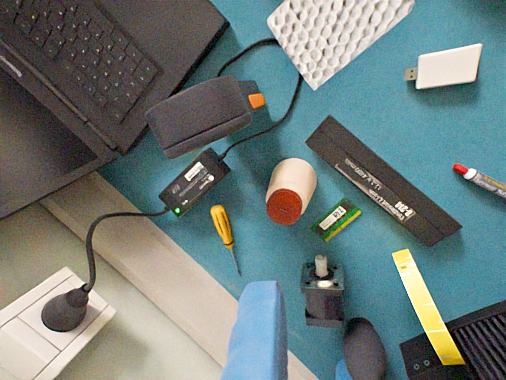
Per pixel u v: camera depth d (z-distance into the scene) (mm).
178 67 382
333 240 434
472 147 355
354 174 379
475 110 343
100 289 418
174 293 465
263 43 372
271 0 355
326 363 509
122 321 410
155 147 454
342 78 363
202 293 502
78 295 312
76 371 343
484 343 385
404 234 407
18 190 346
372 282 441
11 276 363
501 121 342
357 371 393
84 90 424
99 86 417
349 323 468
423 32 331
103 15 383
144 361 395
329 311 412
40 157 377
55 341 312
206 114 237
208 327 466
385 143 375
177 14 362
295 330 503
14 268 370
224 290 515
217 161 415
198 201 468
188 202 438
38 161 373
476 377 374
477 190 369
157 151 456
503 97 335
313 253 449
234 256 478
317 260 411
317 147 379
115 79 407
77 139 415
